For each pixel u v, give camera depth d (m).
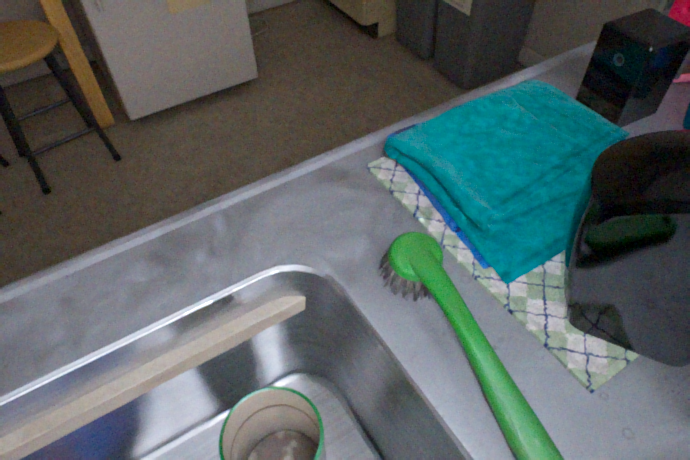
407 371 0.359
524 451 0.303
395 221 0.451
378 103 2.085
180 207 1.723
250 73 2.117
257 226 0.451
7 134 2.004
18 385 0.358
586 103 0.542
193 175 1.825
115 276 0.418
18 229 1.673
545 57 2.141
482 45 1.991
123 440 0.450
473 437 0.328
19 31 1.597
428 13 2.122
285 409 0.452
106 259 0.430
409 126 0.499
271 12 2.618
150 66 1.873
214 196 1.754
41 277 0.417
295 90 2.158
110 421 0.425
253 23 2.547
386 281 0.409
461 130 0.472
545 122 0.481
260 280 0.420
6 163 1.869
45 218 1.703
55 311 0.397
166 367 0.405
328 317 0.451
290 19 2.565
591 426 0.331
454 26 2.007
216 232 0.447
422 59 2.295
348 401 0.506
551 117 0.485
